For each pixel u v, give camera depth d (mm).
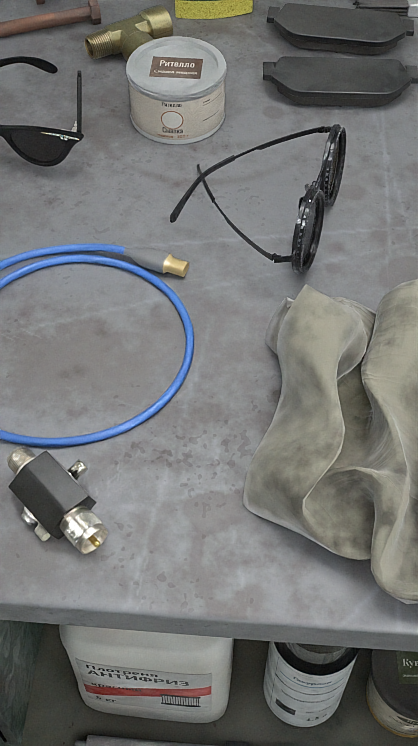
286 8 812
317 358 511
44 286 637
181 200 660
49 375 592
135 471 550
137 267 641
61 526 513
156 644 981
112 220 676
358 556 497
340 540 504
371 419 560
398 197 693
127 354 602
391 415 526
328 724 1170
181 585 507
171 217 658
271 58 796
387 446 518
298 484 494
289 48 805
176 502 538
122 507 536
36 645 992
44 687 1196
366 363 550
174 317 621
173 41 732
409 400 544
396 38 789
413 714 1072
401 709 1076
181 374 586
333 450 497
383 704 1113
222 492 542
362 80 751
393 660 1112
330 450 498
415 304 557
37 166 711
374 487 490
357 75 755
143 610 499
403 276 645
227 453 558
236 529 528
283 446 515
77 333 613
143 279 642
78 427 568
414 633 493
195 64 717
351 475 498
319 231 653
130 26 780
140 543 522
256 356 602
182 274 634
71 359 600
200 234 668
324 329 516
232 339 610
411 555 507
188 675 1016
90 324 617
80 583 507
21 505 536
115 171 708
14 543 521
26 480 524
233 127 740
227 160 670
